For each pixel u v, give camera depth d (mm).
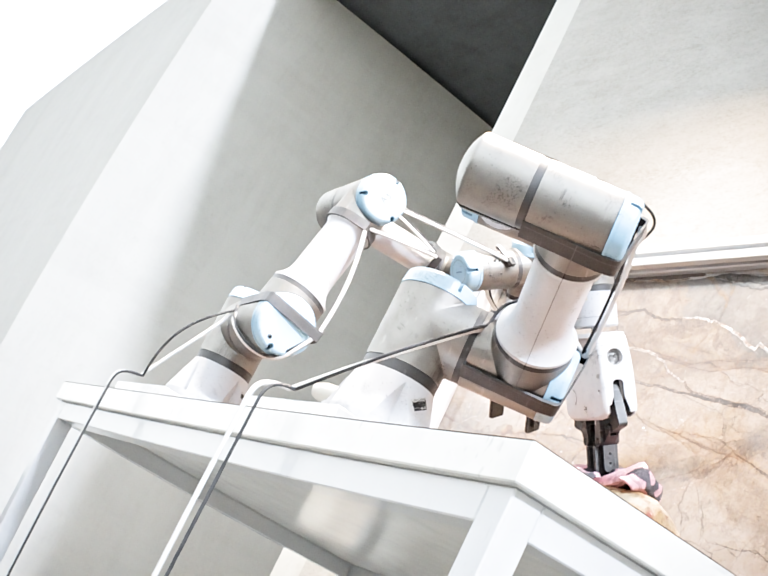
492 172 1039
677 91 2328
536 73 2895
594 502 817
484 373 1201
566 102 2683
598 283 1318
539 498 793
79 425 1757
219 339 1641
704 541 1526
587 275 1070
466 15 5465
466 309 1227
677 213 2102
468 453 845
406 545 1424
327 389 1261
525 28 5331
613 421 1289
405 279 1255
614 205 1023
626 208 1023
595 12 2826
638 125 2377
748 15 2265
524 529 795
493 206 1052
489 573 778
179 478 1960
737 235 1928
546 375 1176
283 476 1086
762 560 1421
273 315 1527
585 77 2678
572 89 2696
